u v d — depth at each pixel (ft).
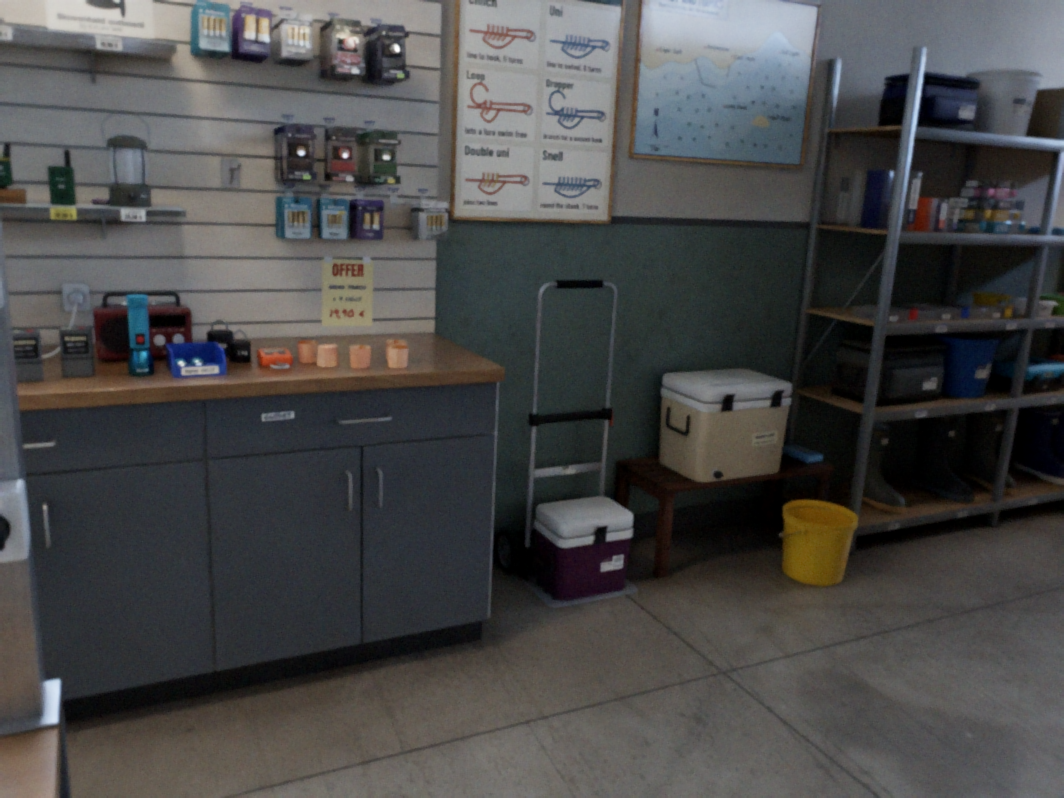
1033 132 12.356
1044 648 9.570
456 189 9.696
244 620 7.751
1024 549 12.304
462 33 9.324
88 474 6.902
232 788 6.801
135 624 7.337
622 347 11.187
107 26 7.838
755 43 10.968
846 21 11.545
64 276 8.151
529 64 9.732
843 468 13.499
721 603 10.250
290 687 8.167
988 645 9.576
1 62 7.580
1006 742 7.862
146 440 7.034
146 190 7.746
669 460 11.228
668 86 10.567
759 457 11.054
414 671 8.531
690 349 11.671
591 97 10.155
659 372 11.535
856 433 12.622
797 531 10.782
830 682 8.695
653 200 10.881
